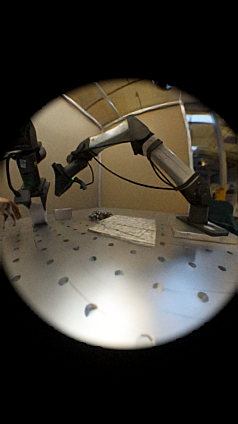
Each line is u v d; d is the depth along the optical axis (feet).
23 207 0.979
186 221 0.776
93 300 0.167
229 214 2.579
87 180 2.396
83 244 0.480
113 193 2.683
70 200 1.963
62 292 0.167
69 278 0.227
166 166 0.668
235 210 5.928
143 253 0.416
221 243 0.404
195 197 0.604
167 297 0.174
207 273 0.221
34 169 0.476
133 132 0.601
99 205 2.994
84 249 0.428
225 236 0.395
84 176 2.264
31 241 0.399
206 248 0.389
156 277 0.257
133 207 2.424
